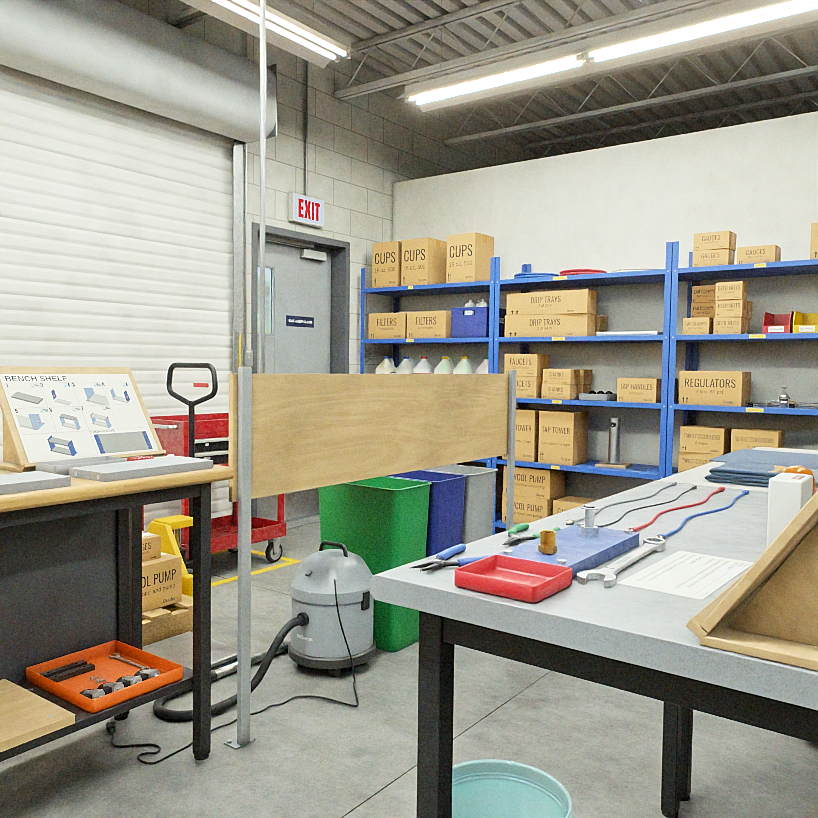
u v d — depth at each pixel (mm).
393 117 6429
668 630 916
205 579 2323
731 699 876
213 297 4953
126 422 2454
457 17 5180
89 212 4254
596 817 2076
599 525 1473
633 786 2232
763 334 4340
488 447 3628
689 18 3872
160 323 4629
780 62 6075
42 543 2363
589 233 5437
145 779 2235
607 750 2438
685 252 5046
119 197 4400
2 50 3589
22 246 3958
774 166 4713
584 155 5440
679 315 5083
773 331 4335
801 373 4662
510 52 4994
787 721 842
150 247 4562
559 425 5145
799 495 1231
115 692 2150
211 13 3729
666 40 4024
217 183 4962
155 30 4123
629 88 6552
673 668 880
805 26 5269
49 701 2120
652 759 2387
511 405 3752
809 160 4599
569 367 5562
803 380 4657
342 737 2498
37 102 4012
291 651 3015
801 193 4630
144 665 2430
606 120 7502
